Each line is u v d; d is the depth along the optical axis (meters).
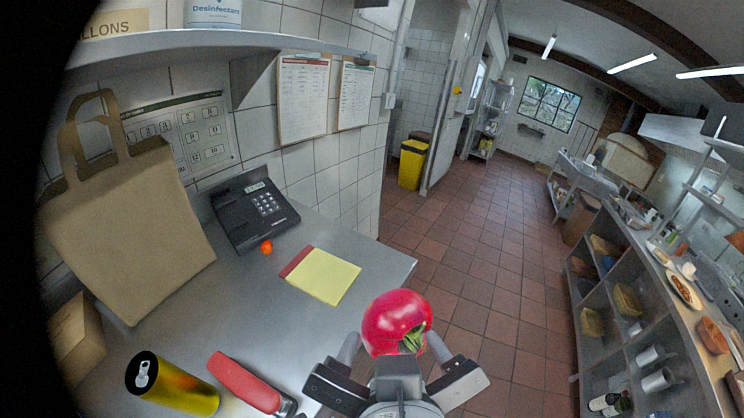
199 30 0.098
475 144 4.952
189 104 0.240
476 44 1.820
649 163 3.343
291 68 0.438
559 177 5.532
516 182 3.954
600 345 1.159
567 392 1.013
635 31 1.161
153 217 0.166
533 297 1.667
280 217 0.445
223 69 0.278
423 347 0.255
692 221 0.848
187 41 0.093
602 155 4.065
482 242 2.131
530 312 1.530
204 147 0.320
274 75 0.419
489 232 2.307
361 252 0.466
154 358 0.081
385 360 0.135
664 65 1.576
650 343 0.699
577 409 0.914
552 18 2.068
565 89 4.356
